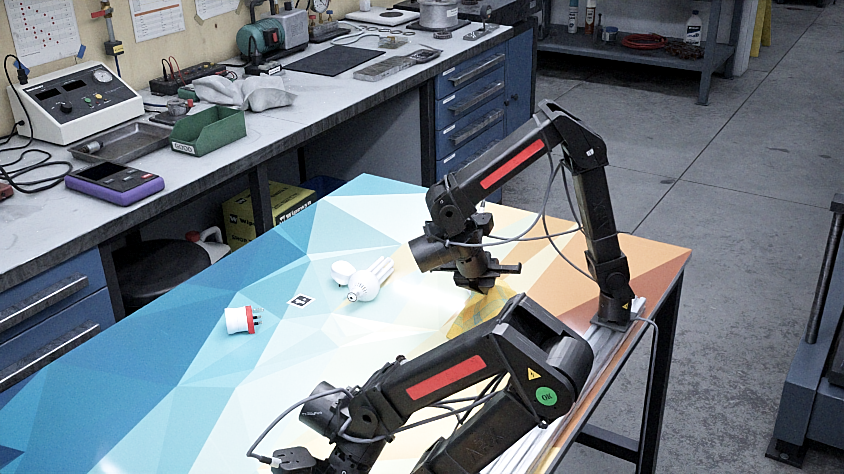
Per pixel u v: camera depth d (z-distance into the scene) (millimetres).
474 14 3543
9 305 1742
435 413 1391
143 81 2783
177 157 2228
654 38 5640
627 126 4838
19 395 1461
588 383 1410
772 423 2535
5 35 2339
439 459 1007
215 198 3154
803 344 2386
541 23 6253
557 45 5624
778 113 4971
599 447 2186
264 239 1963
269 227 2434
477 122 3333
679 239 3596
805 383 2229
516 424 927
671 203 3914
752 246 3525
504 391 910
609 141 4635
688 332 2974
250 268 1842
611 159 4405
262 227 2419
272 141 2317
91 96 2416
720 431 2509
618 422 2556
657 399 2024
